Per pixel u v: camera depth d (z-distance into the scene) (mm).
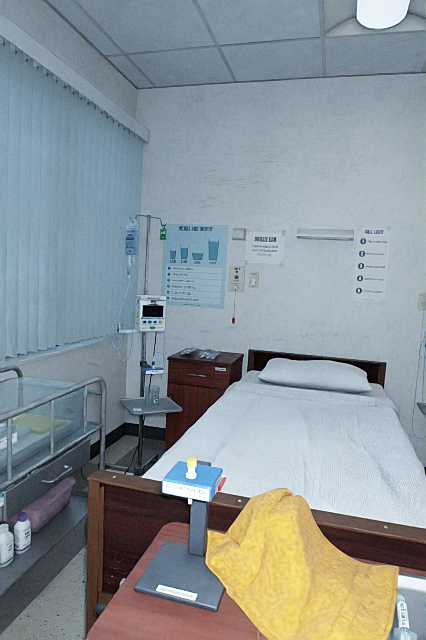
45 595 1789
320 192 3061
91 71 2739
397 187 2926
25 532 1685
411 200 2910
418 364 2961
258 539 798
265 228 3186
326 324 3130
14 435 1548
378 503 1280
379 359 3055
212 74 3038
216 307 3335
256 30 2452
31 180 2250
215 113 3208
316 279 3121
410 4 2270
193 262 3352
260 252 3209
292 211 3124
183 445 1665
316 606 724
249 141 3160
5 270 2038
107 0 2238
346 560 865
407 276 2959
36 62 2249
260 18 2332
